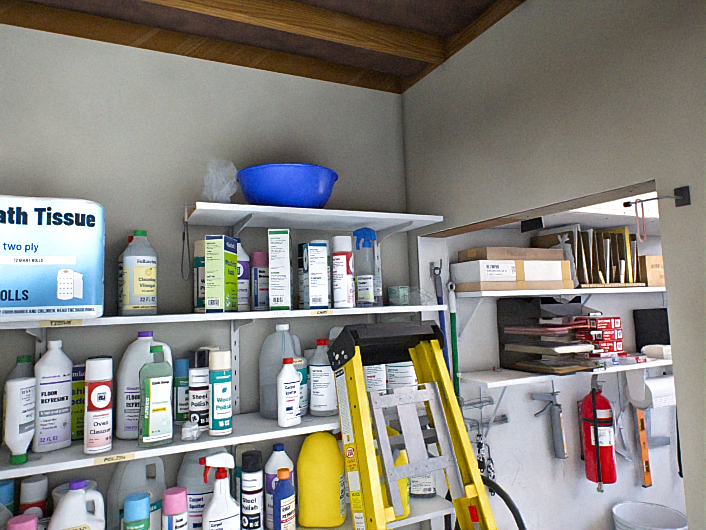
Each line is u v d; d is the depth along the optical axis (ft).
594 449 7.289
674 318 3.501
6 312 3.624
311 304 5.049
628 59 3.840
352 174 6.444
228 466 4.600
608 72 3.994
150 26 5.532
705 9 3.341
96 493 4.185
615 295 8.355
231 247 4.888
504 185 5.046
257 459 4.999
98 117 5.209
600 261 7.202
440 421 5.000
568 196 4.332
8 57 4.912
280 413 4.837
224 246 4.678
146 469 5.070
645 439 8.126
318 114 6.320
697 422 3.355
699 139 3.366
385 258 6.529
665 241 3.565
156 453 4.218
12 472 3.779
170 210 5.426
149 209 5.334
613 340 7.401
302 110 6.229
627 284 7.201
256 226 5.725
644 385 7.270
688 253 3.421
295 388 4.917
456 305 6.911
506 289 6.223
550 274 6.579
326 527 5.031
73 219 3.858
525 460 7.173
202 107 5.691
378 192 6.585
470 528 4.979
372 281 5.533
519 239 7.554
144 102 5.423
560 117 4.421
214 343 5.484
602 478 7.212
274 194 4.943
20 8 5.001
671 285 3.523
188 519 4.703
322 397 5.237
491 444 6.942
